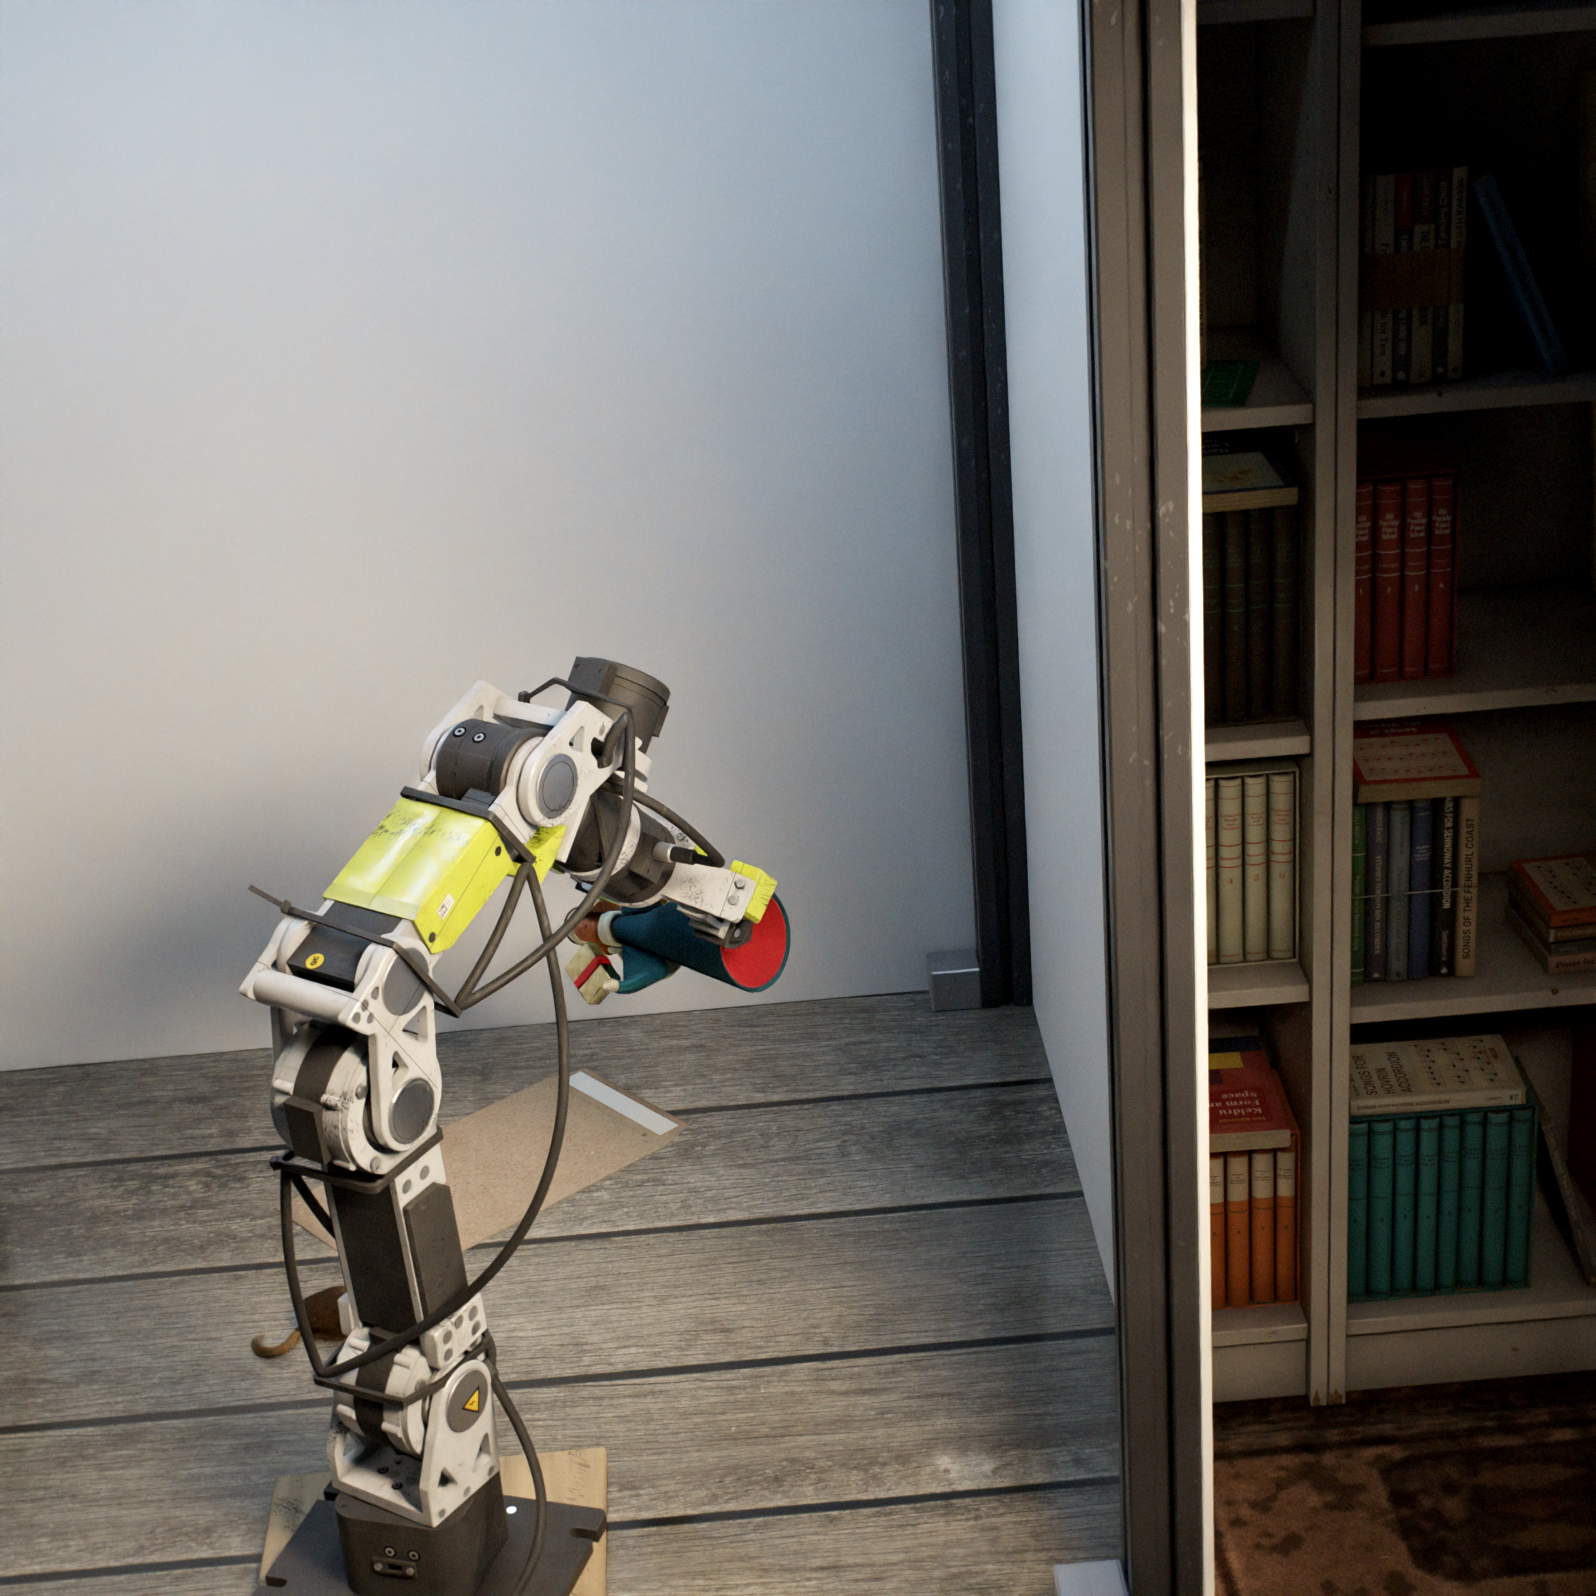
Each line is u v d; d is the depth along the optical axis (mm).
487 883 1588
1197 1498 1581
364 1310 1647
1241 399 2541
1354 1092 2881
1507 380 2547
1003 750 2211
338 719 2212
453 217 2057
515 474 2139
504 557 2165
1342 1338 2929
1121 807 1404
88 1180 2163
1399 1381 2982
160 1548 1767
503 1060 2283
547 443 2130
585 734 1627
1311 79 2424
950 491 2163
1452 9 2429
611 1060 2271
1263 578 2632
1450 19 2393
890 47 2024
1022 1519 1735
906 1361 1886
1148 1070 1477
